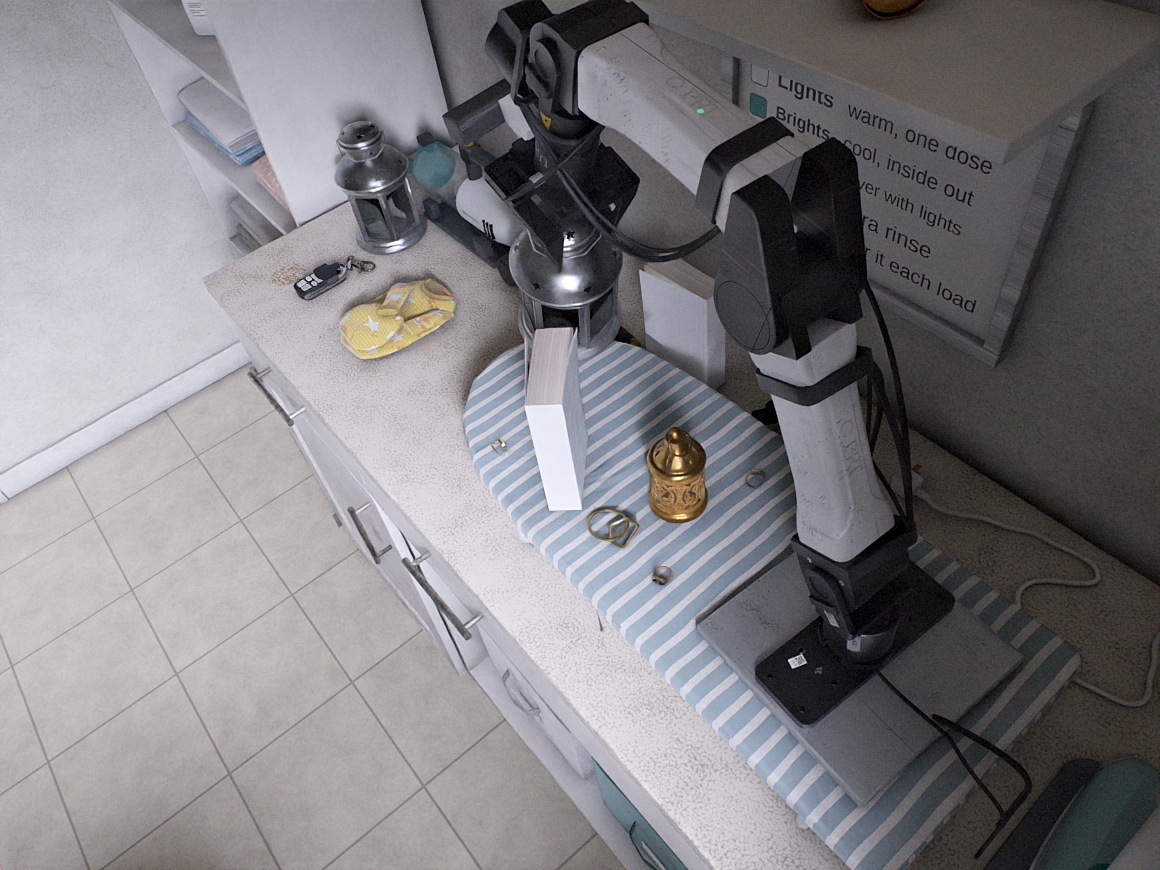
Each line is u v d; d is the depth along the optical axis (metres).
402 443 1.222
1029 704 0.779
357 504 1.652
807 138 1.010
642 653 0.862
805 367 0.616
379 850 1.729
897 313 1.034
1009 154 0.590
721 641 0.837
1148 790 0.749
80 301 2.308
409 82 1.623
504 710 1.779
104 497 2.431
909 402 1.135
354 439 1.237
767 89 1.017
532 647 0.993
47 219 2.149
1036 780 0.840
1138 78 0.705
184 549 2.278
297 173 1.578
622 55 0.631
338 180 1.439
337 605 2.113
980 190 0.866
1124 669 0.900
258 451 2.479
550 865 1.675
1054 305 0.883
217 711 1.966
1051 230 0.840
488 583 1.056
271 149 1.522
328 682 1.981
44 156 2.071
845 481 0.675
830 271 0.600
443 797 1.782
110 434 2.560
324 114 1.550
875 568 0.720
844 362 0.634
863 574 0.705
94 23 1.990
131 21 1.959
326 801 1.804
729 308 0.620
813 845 0.825
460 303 1.407
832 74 0.666
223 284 1.514
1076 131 0.750
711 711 0.808
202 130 2.055
